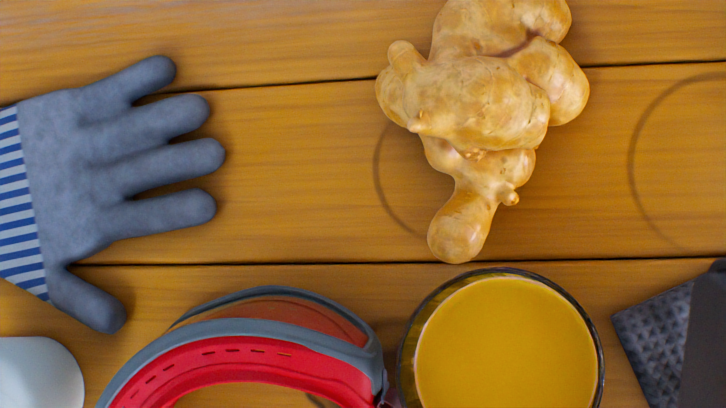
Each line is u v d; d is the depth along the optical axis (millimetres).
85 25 588
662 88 494
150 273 559
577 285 495
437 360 428
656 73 495
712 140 484
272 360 462
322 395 462
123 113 556
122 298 562
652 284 485
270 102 550
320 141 540
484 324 424
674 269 483
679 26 494
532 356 417
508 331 421
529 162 485
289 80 549
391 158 528
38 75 594
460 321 427
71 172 561
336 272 530
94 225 549
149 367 474
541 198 505
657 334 469
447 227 474
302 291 521
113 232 546
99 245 553
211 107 559
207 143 541
